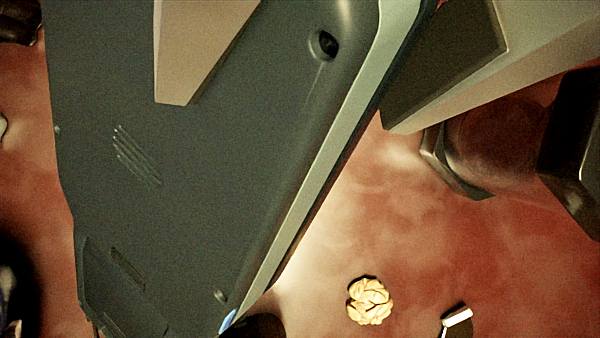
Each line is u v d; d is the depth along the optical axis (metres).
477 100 0.094
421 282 0.344
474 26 0.085
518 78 0.086
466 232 0.345
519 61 0.080
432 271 0.344
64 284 0.314
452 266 0.345
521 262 0.352
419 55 0.097
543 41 0.076
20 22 0.283
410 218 0.339
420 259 0.342
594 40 0.076
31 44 0.297
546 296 0.356
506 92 0.091
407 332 0.345
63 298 0.315
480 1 0.084
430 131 0.324
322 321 0.337
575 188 0.184
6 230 0.307
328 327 0.338
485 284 0.350
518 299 0.354
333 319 0.338
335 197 0.331
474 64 0.085
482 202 0.344
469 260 0.347
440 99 0.094
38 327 0.314
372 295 0.325
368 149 0.331
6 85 0.301
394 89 0.103
